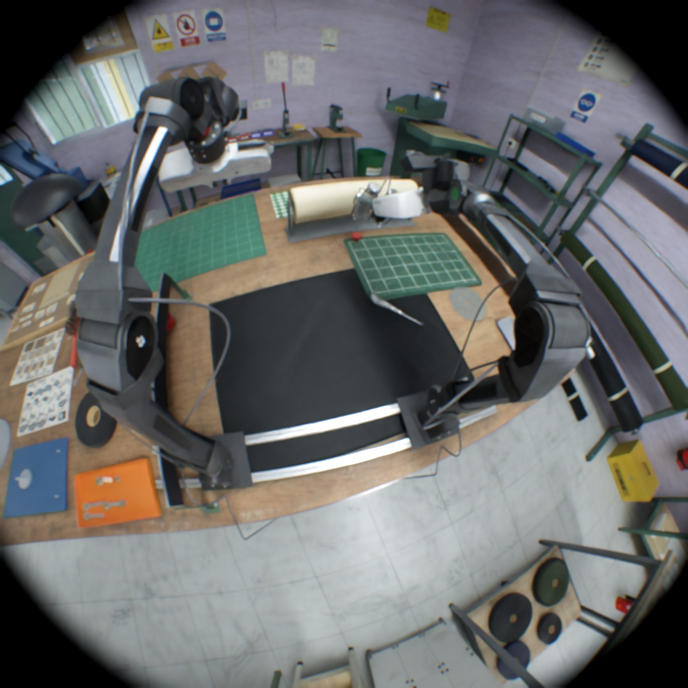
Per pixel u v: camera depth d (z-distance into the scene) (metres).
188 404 0.575
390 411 0.592
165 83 0.138
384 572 1.003
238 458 0.504
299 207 0.757
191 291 0.751
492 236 0.293
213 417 0.568
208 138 0.232
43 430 0.445
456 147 1.760
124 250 0.167
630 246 1.050
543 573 0.775
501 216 0.295
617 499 1.117
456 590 0.926
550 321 0.192
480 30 1.197
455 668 0.485
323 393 0.623
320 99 1.763
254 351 0.663
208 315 0.709
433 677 0.478
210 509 0.453
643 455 1.077
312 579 0.963
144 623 0.657
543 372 0.213
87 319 0.168
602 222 1.203
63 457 0.416
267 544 1.046
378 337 0.710
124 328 0.171
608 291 1.136
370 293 0.781
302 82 1.552
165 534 0.965
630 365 1.238
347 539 1.100
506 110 1.509
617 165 0.873
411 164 0.387
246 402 0.595
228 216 0.960
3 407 0.440
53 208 0.635
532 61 1.030
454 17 1.133
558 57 0.864
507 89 1.366
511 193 1.986
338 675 0.572
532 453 1.355
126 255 0.171
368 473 0.537
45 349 0.580
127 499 0.419
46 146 0.978
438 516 1.174
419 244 0.925
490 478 1.282
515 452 1.363
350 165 2.599
